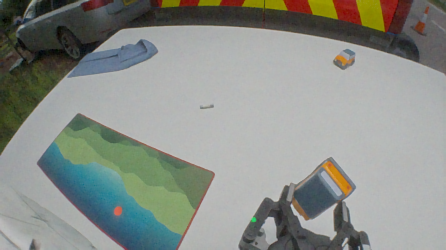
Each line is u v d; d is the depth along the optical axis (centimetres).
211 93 55.6
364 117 45.9
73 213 34.3
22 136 51.7
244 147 43.3
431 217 26.1
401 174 34.2
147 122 50.3
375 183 34.2
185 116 50.6
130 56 73.8
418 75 57.4
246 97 53.5
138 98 57.2
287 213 17.7
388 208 30.2
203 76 61.2
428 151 36.4
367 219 29.8
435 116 43.4
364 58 64.6
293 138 43.7
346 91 52.7
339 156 39.5
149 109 53.5
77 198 36.5
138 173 40.4
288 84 56.0
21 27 271.2
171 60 69.7
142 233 32.0
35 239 8.6
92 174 40.6
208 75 61.3
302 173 38.0
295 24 115.8
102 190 37.9
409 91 51.5
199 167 40.6
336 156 39.6
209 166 40.9
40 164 42.9
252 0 113.6
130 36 92.1
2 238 6.1
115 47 85.5
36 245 8.5
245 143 43.9
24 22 266.8
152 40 84.2
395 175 34.4
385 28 91.7
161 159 42.4
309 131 44.6
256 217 16.9
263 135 44.9
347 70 59.5
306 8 105.4
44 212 15.7
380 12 86.1
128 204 35.8
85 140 47.6
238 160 41.3
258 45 72.1
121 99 57.8
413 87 52.8
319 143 42.2
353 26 100.4
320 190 18.7
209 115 50.2
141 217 34.0
